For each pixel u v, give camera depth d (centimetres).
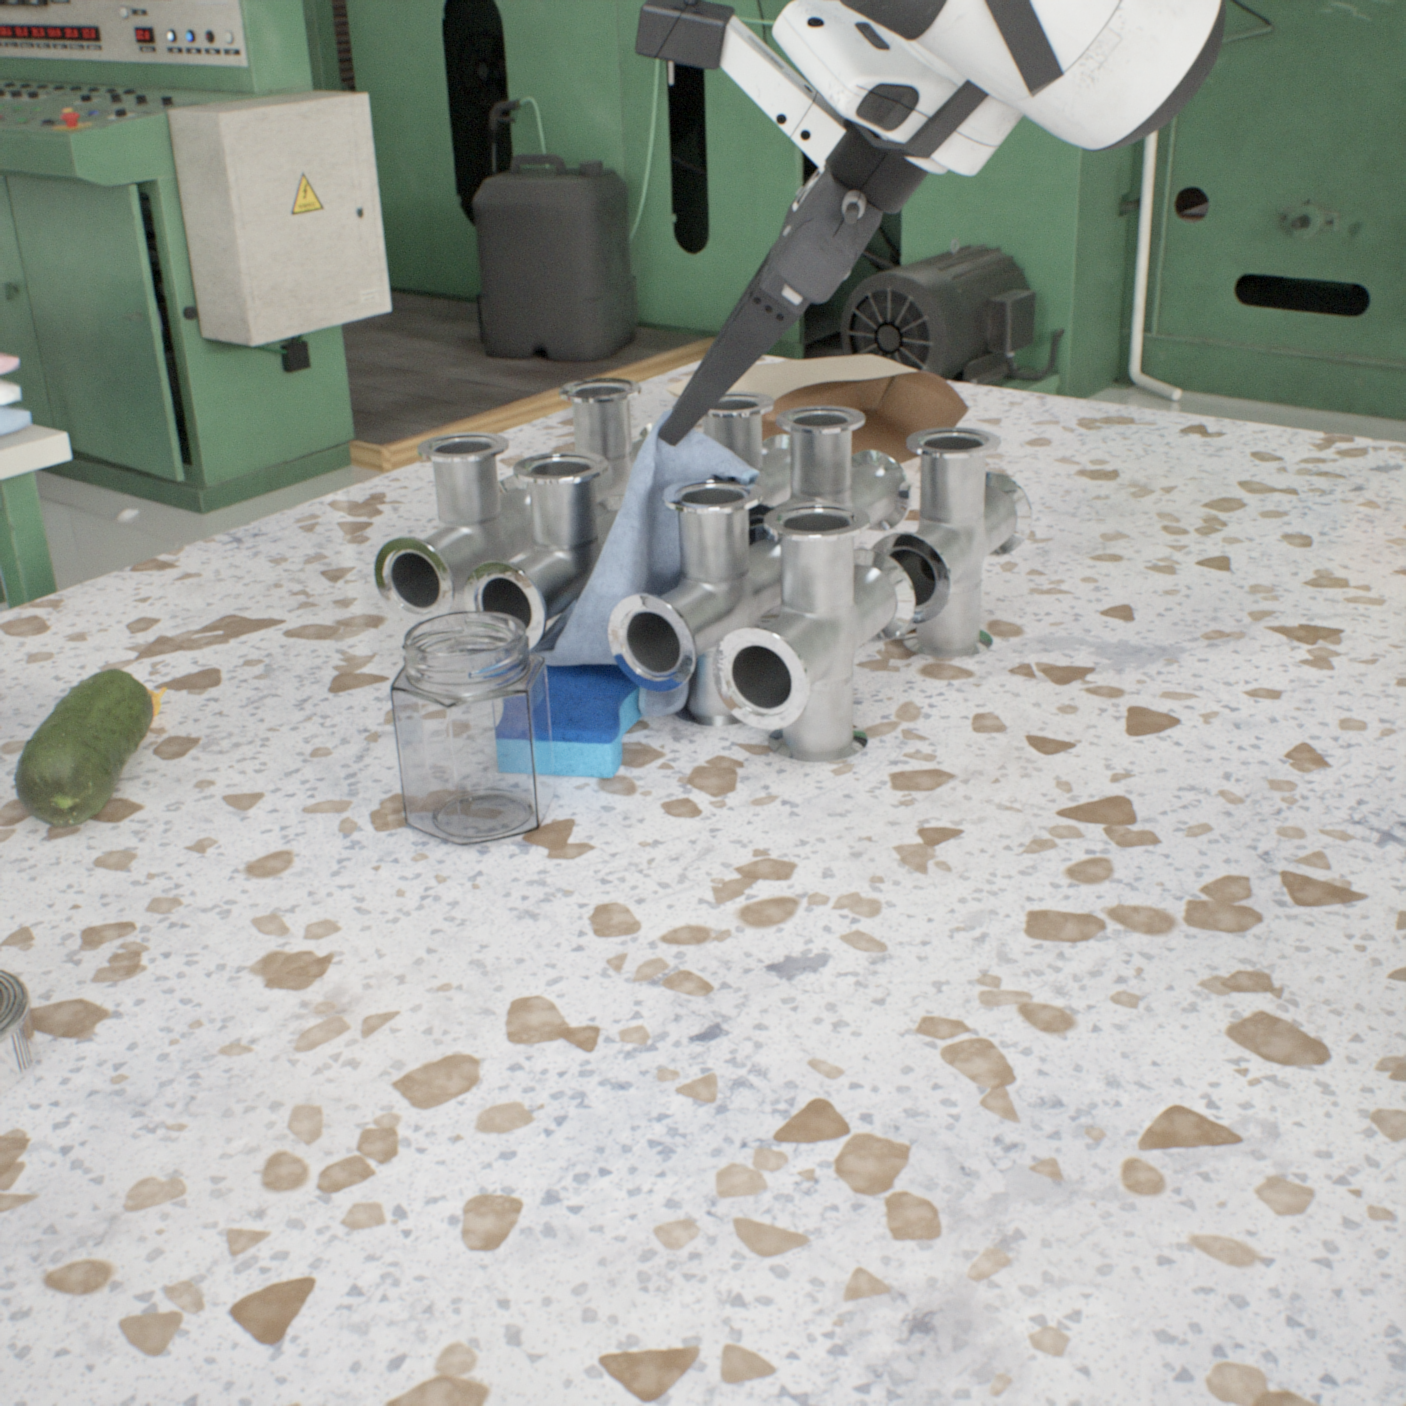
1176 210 484.5
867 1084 68.6
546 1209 62.6
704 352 536.4
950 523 102.9
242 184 382.5
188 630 114.6
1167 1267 59.0
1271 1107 66.5
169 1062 71.4
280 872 85.3
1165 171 470.2
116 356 412.9
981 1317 57.2
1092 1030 71.3
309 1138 66.7
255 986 76.3
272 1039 72.6
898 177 86.8
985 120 83.5
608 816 89.4
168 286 398.5
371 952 78.4
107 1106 68.9
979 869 83.3
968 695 101.3
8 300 437.4
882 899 81.1
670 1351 56.3
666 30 84.7
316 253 402.8
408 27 574.6
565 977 76.1
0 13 450.1
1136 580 117.1
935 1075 69.0
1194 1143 64.7
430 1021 73.4
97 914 82.2
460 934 79.6
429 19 567.8
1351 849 83.9
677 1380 55.2
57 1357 56.9
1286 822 86.5
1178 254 476.1
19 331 439.3
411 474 144.5
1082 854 84.3
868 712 99.7
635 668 94.4
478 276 595.0
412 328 567.2
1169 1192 62.4
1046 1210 61.7
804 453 107.5
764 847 85.9
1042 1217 61.4
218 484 418.7
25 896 84.0
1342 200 444.8
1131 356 490.2
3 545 189.1
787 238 86.5
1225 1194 62.2
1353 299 540.8
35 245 420.8
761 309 90.0
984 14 70.8
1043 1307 57.5
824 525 92.5
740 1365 55.7
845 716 94.0
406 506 136.8
